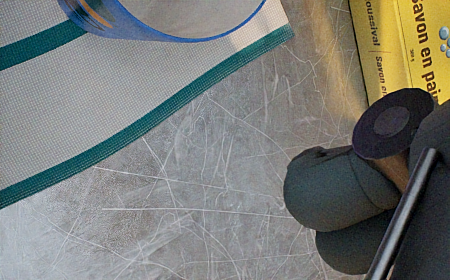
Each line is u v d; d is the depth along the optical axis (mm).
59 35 416
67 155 427
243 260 493
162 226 462
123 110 439
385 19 475
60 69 419
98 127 434
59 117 422
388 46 481
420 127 100
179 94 454
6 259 421
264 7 472
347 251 159
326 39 498
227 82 469
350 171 140
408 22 470
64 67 420
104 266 448
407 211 88
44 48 413
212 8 372
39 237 428
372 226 157
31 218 424
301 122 498
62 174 428
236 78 471
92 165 435
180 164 462
